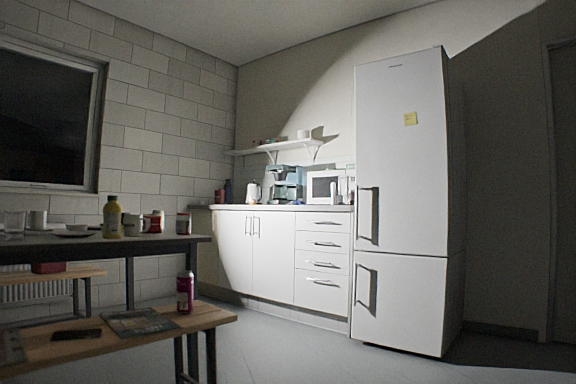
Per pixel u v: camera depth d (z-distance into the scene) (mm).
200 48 3388
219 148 3677
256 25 2946
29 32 2152
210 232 3137
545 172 1948
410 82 1899
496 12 2140
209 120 3563
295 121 3299
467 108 2284
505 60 2109
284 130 3384
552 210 1912
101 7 2519
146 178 2977
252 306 2845
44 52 2315
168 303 2885
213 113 3606
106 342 906
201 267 3210
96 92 2684
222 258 3014
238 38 3193
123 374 1524
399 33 2629
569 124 1905
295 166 2979
